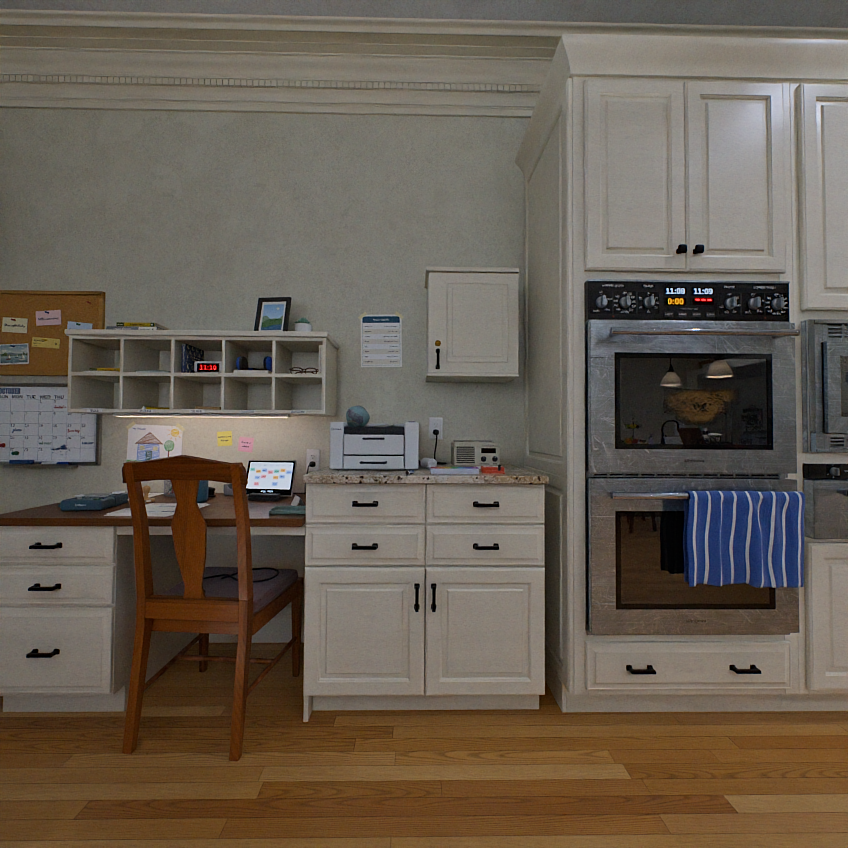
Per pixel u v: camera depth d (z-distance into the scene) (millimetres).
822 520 1451
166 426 2066
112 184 2091
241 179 2102
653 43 1464
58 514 1502
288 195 2104
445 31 1890
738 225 1492
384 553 1476
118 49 1991
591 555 1425
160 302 2081
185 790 1192
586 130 1493
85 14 1832
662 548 1951
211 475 1311
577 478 1480
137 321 2077
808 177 1499
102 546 1460
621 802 1162
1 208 2079
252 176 2103
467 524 1502
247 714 1514
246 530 1345
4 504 2045
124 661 1524
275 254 2096
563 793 1190
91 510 1581
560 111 1603
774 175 1497
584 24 1866
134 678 1357
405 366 2094
